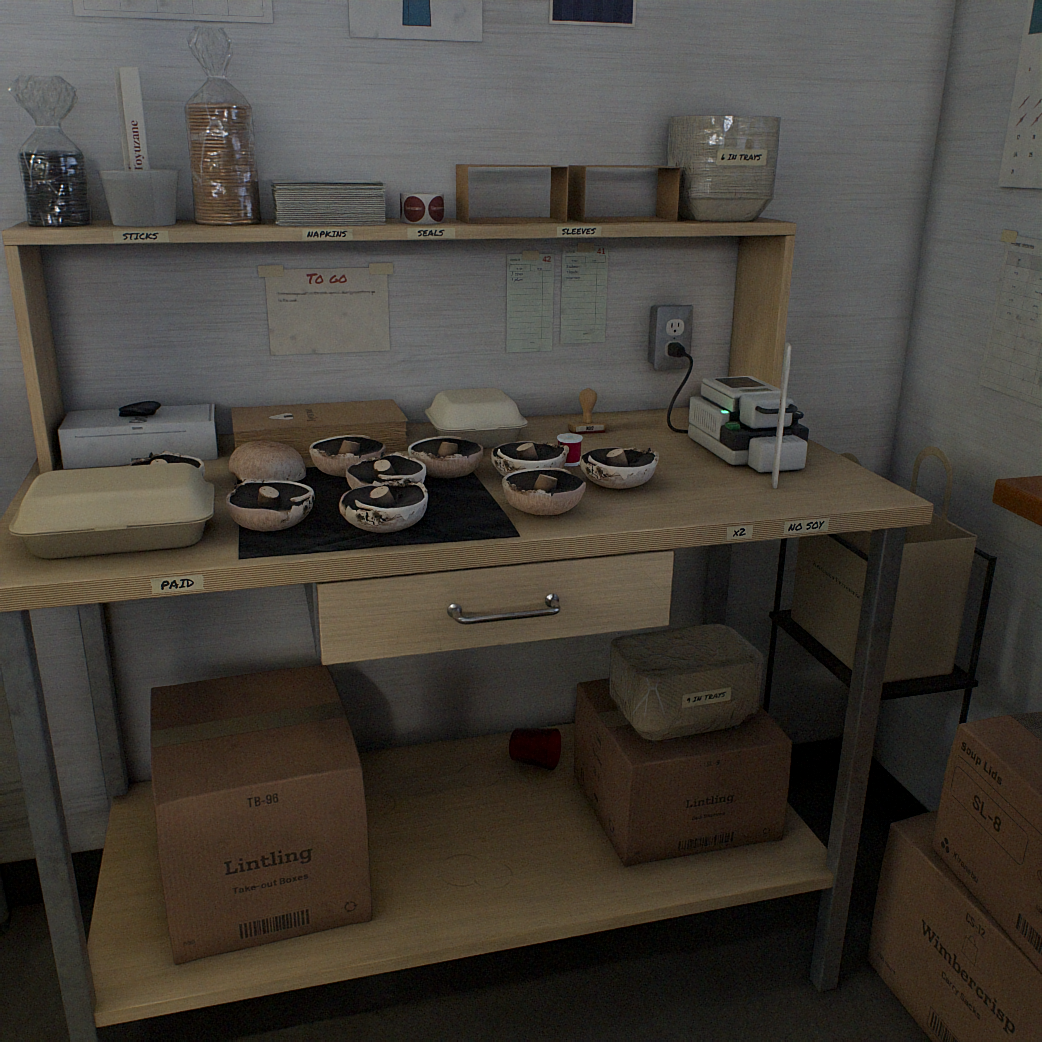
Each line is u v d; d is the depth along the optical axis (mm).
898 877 1733
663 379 1933
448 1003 1745
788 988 1785
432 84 1650
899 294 2003
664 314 1843
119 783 1868
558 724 2138
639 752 1671
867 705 1581
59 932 1348
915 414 2038
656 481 1532
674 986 1786
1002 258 1772
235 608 1866
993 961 1521
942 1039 1655
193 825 1427
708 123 1628
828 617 1858
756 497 1469
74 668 1825
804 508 1428
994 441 1827
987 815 1525
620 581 1367
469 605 1320
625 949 1866
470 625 1331
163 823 1411
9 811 1885
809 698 2291
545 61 1684
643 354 1905
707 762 1673
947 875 1615
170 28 1529
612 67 1715
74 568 1202
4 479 1685
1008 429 1791
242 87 1581
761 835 1762
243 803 1441
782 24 1765
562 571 1339
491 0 1631
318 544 1278
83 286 1617
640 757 1659
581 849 1749
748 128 1639
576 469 1583
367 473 1440
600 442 1724
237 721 1593
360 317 1744
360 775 1490
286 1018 1712
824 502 1452
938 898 1634
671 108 1764
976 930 1551
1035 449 1733
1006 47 1723
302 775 1462
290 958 1510
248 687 1692
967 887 1585
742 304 1879
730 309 1920
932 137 1909
